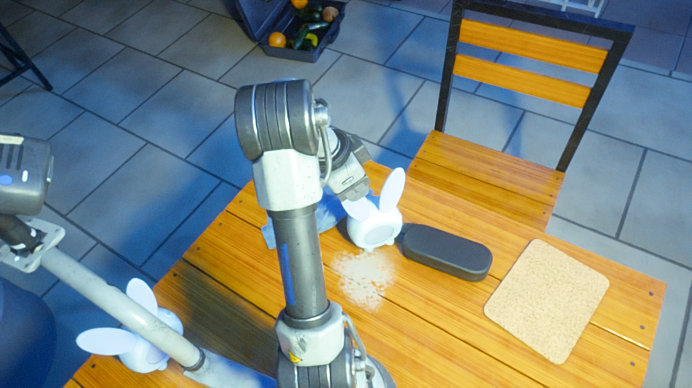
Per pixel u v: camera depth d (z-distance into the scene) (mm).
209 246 882
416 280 793
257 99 341
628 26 925
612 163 1772
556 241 810
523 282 766
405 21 2507
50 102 2395
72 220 1883
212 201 1866
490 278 781
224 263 855
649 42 2185
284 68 2362
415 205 890
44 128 2269
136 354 677
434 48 2332
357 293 789
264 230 889
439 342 723
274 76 2330
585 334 708
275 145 347
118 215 1874
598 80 1017
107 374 748
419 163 1299
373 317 760
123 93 2376
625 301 732
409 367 705
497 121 1973
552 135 1891
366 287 797
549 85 1095
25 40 2811
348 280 806
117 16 2873
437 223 859
